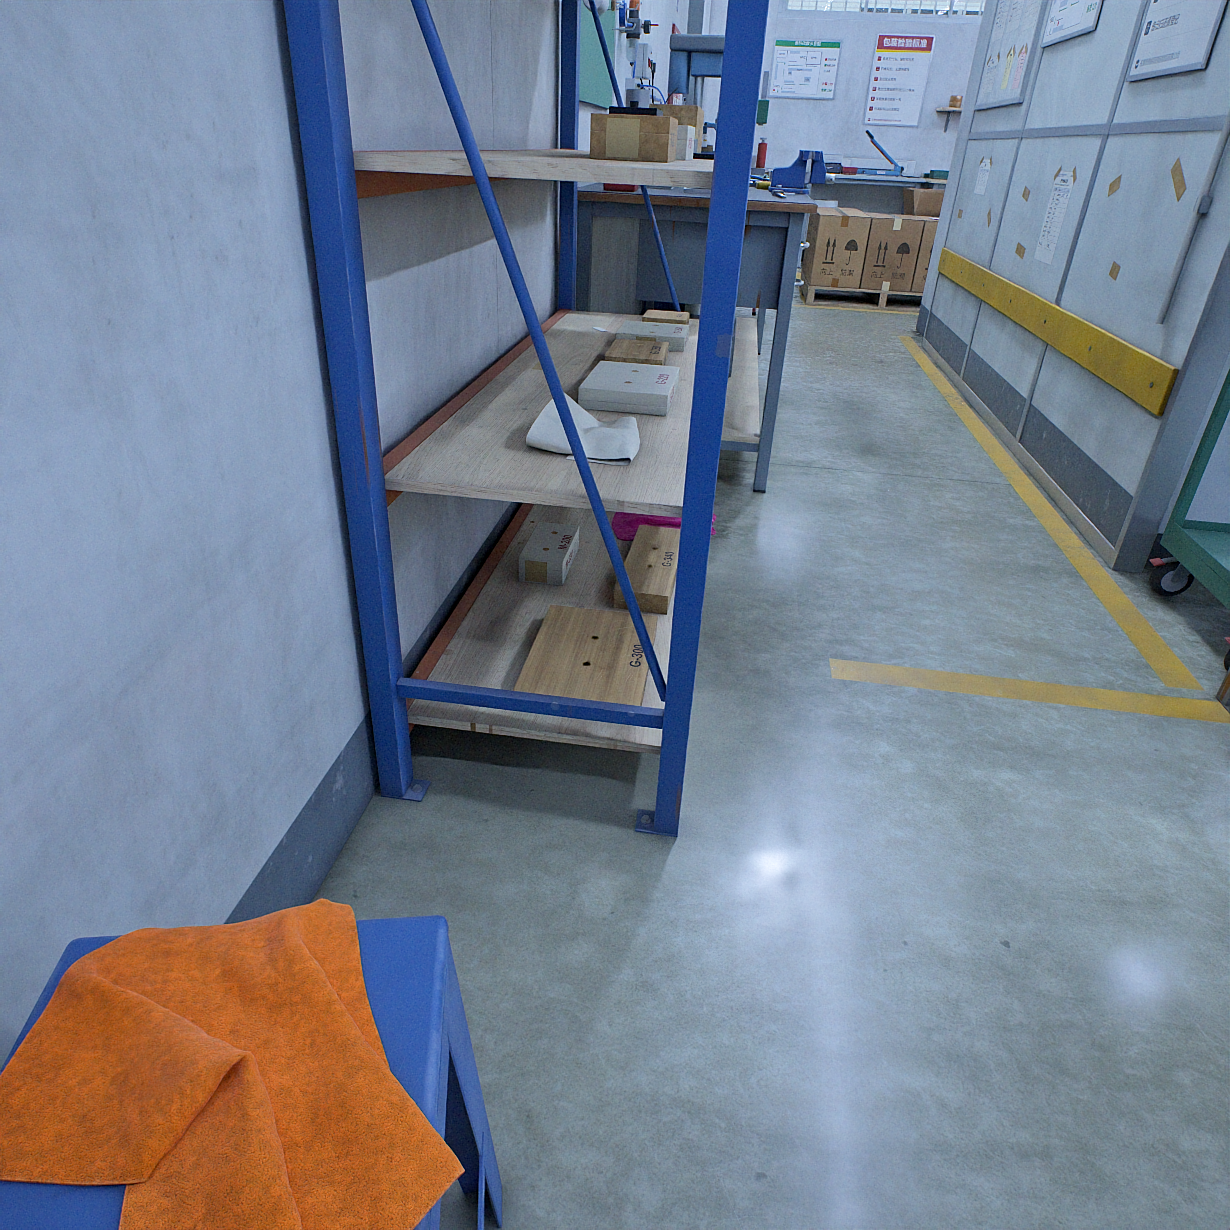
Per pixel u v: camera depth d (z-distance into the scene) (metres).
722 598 2.069
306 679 1.113
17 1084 0.505
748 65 0.836
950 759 1.554
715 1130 0.950
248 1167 0.458
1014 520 2.600
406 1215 0.450
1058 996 1.122
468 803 1.397
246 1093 0.491
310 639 1.112
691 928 1.194
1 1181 0.461
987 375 3.620
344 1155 0.476
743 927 1.199
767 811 1.411
